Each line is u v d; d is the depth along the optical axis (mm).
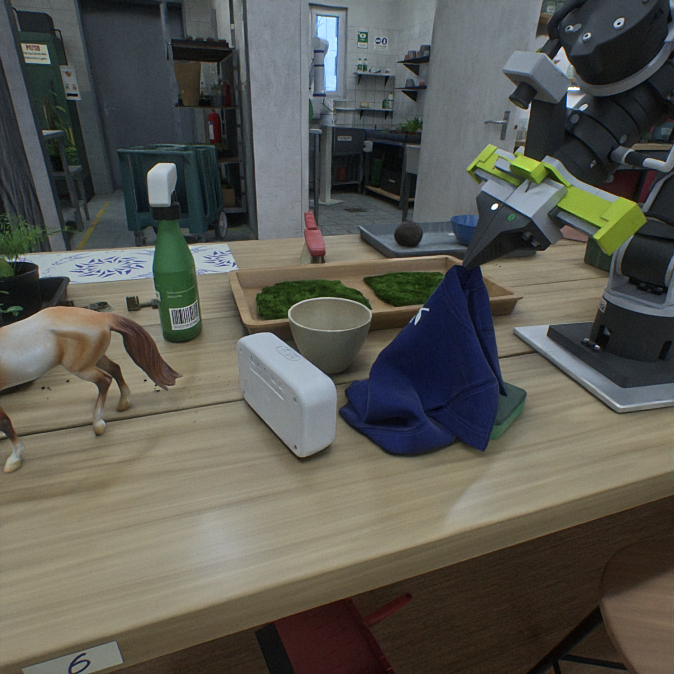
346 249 1041
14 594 288
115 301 727
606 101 339
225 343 606
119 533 332
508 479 392
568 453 425
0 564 307
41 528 334
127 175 3346
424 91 5815
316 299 571
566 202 345
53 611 279
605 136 338
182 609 283
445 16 2907
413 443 407
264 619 311
